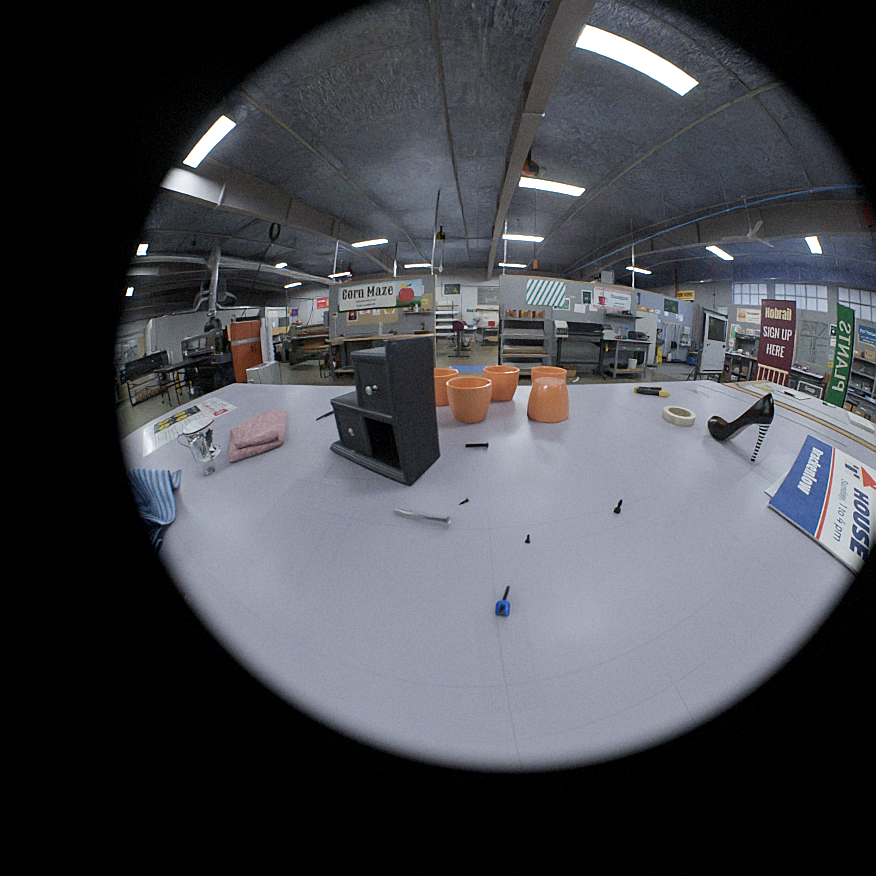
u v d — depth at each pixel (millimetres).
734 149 930
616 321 5200
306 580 103
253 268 3641
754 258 3845
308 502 217
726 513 203
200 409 290
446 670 65
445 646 91
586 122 1664
